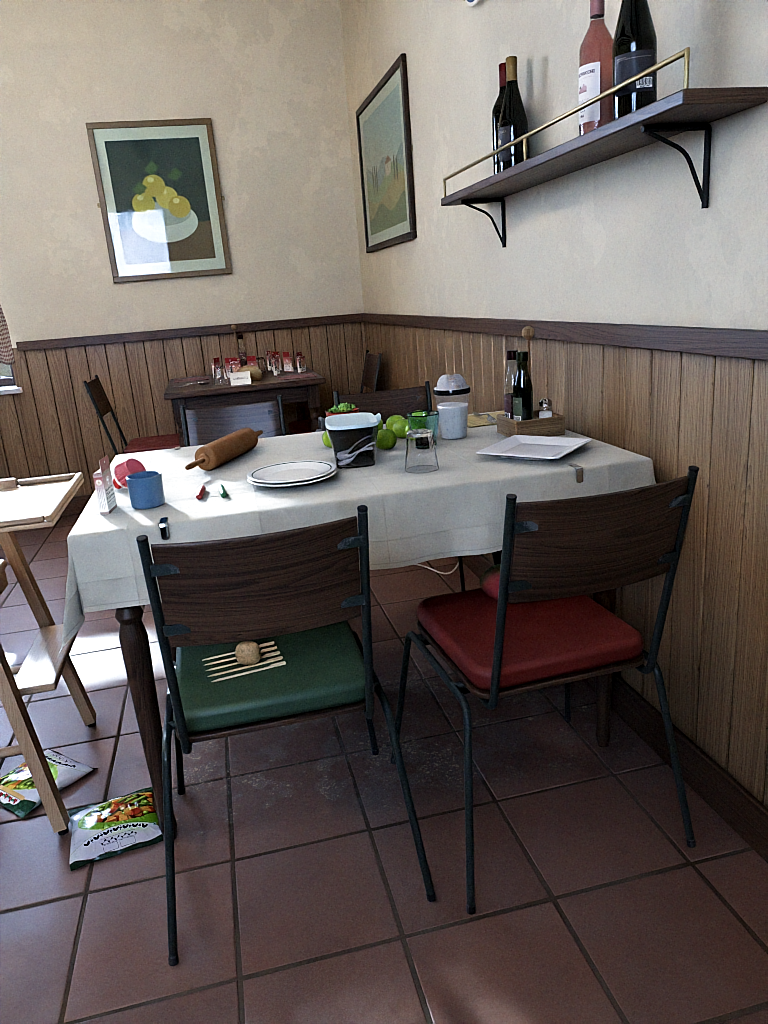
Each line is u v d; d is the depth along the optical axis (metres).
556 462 1.655
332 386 4.645
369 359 4.277
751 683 1.471
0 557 3.778
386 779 1.824
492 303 2.520
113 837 1.658
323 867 1.558
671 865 1.493
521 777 1.791
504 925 1.383
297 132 4.227
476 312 2.680
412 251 3.368
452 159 2.709
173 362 4.394
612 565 1.254
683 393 1.560
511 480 1.562
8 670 1.644
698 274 1.460
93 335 4.258
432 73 2.794
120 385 4.360
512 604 1.646
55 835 1.718
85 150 4.013
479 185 2.073
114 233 4.137
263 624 1.185
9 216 4.012
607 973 1.273
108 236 4.124
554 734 1.949
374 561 1.526
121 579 1.424
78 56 3.896
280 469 1.722
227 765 1.930
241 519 1.452
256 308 4.422
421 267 3.266
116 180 4.072
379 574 3.153
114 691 2.350
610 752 1.859
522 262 2.244
